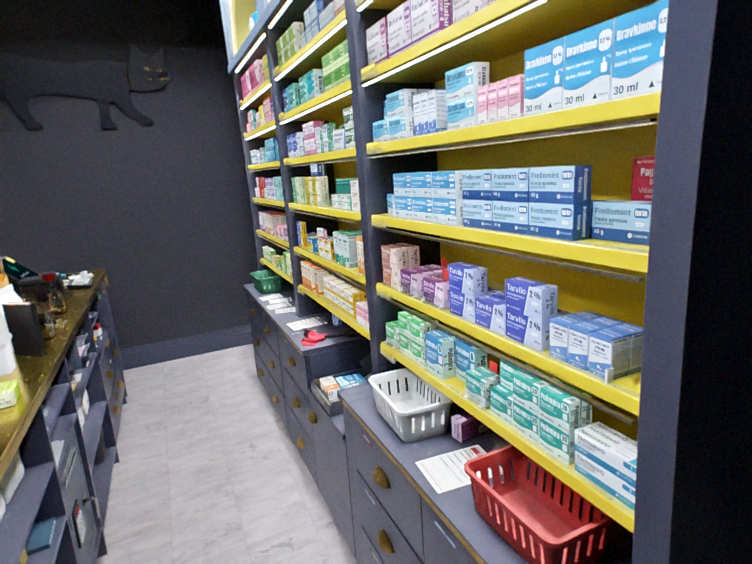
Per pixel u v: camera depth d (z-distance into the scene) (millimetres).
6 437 1337
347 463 1955
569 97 872
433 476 1332
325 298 2459
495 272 1561
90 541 2162
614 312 1167
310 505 2590
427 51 1231
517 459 1249
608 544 1073
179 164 4542
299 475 2849
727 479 824
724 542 856
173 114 4448
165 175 4510
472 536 1115
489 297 1228
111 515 2642
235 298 4986
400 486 1461
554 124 888
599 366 905
